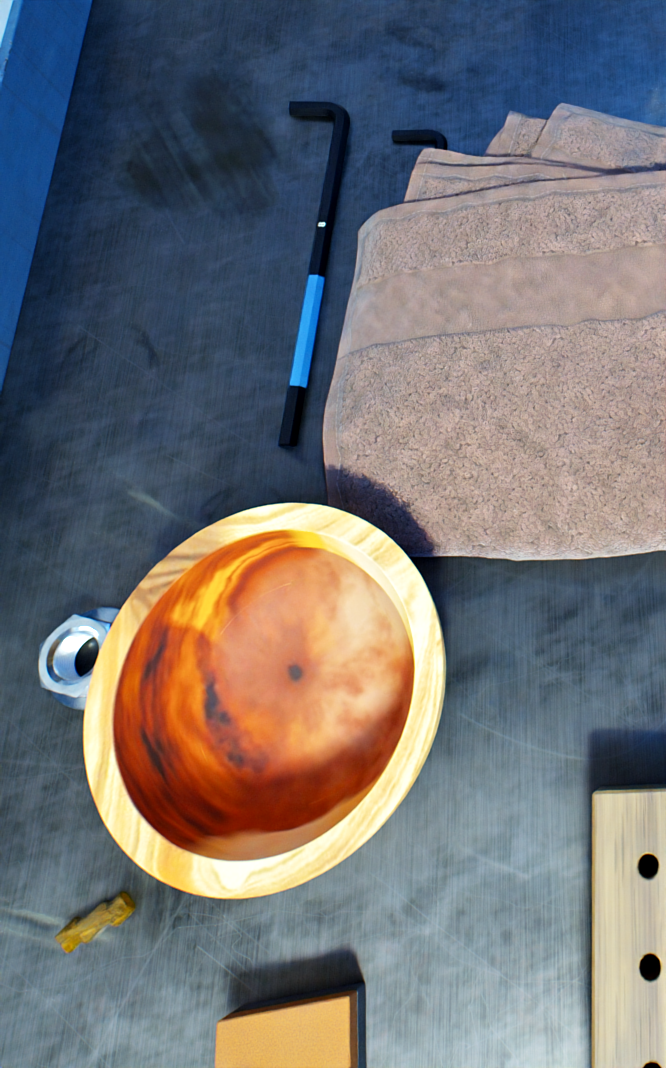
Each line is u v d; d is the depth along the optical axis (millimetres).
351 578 460
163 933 422
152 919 424
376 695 449
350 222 569
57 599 480
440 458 477
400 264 527
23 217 552
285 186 579
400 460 478
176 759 423
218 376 529
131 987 414
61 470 507
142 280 553
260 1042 386
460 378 492
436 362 495
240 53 620
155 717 423
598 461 475
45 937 421
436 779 447
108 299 548
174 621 434
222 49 621
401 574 425
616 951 387
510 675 466
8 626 474
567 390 489
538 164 553
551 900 428
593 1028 377
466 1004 412
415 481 476
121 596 481
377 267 530
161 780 410
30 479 505
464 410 485
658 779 448
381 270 528
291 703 448
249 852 392
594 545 473
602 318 507
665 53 622
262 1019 389
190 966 417
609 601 481
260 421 518
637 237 526
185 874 377
